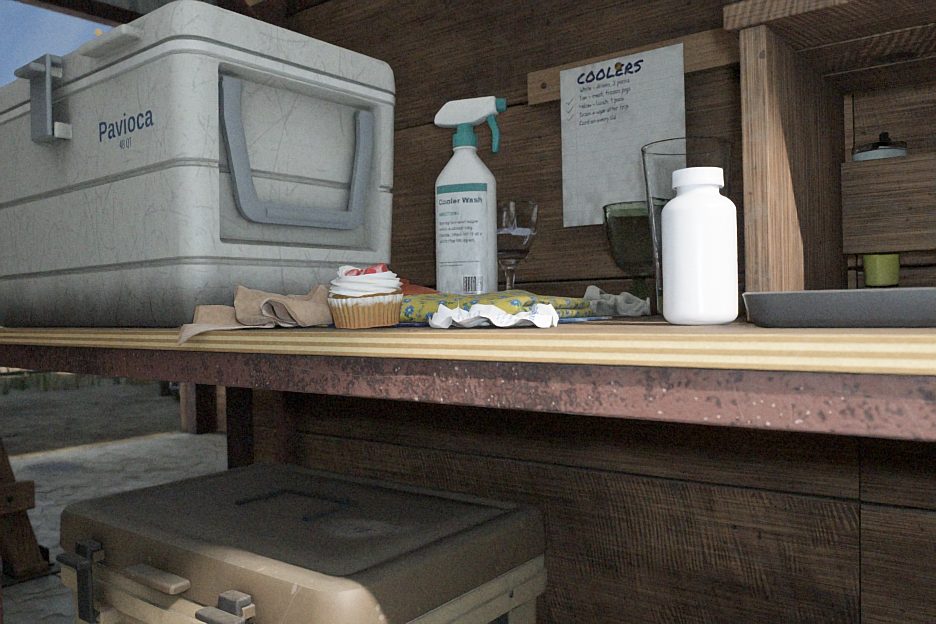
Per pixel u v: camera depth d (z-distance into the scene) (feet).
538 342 1.560
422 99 4.385
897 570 2.936
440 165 4.306
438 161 4.315
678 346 1.376
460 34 4.205
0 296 3.737
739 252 3.290
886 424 1.193
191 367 2.384
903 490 2.917
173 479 12.182
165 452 14.535
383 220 3.437
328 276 3.194
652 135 3.409
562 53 3.811
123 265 2.997
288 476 4.165
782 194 1.924
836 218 2.389
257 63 2.877
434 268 4.351
